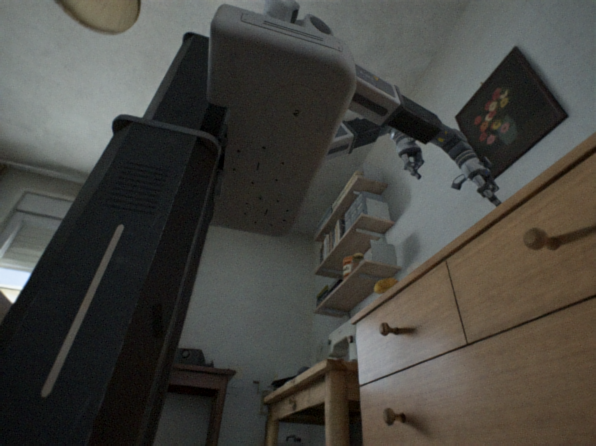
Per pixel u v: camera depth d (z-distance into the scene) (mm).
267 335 2726
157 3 1778
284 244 3296
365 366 987
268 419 1776
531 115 1178
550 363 488
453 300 705
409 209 1820
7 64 2091
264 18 584
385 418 758
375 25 1822
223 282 2865
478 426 579
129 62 2048
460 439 609
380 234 2012
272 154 757
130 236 457
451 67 1741
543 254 537
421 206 1717
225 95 641
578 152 509
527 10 1320
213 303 2733
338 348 1698
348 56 606
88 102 2291
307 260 3275
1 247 2470
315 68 591
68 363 355
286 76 605
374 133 1187
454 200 1481
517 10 1373
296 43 568
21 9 1830
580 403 441
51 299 386
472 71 1566
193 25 1860
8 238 2521
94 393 346
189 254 508
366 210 1975
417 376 759
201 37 844
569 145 1026
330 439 1051
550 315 504
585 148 501
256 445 2273
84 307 390
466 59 1632
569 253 498
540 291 528
